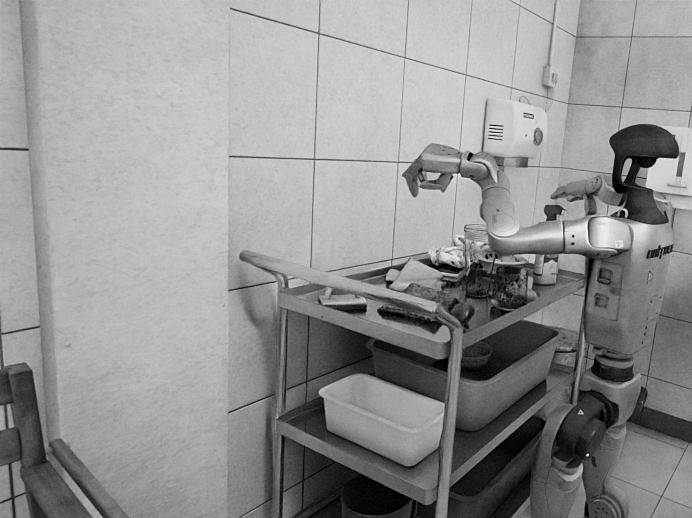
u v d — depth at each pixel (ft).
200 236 3.505
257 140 3.940
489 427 4.499
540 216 8.196
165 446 3.563
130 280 3.190
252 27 3.750
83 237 2.944
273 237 4.208
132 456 3.390
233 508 4.354
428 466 3.884
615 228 3.379
